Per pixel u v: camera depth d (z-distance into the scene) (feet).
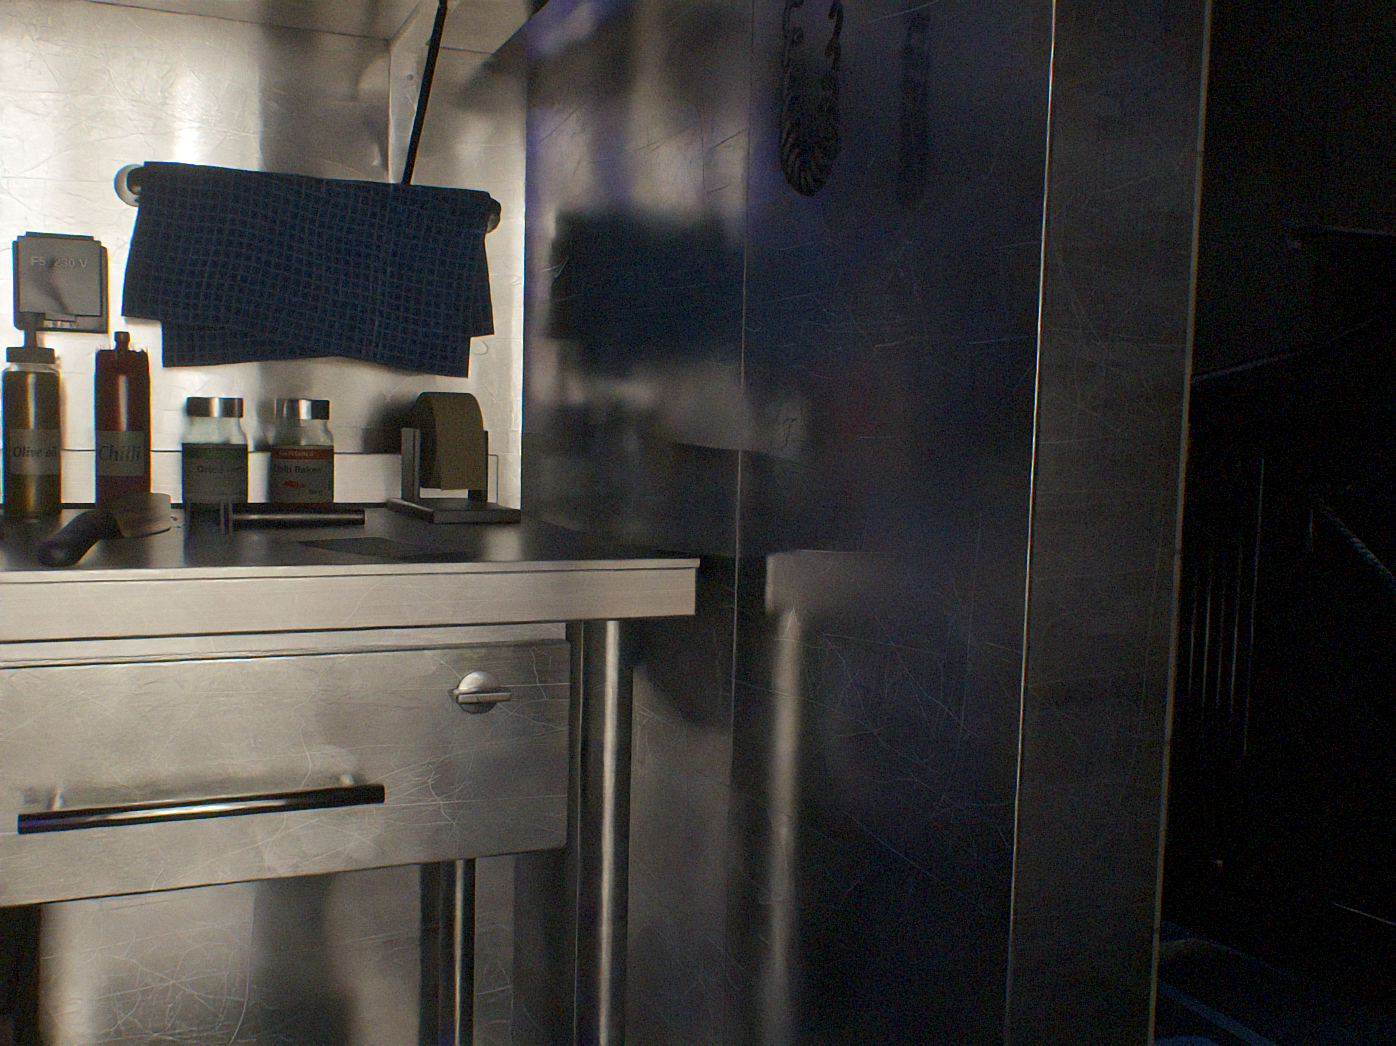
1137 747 2.368
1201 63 2.294
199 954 4.797
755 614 3.211
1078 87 2.201
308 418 4.435
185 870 2.927
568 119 4.525
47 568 2.734
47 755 2.800
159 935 4.739
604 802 3.371
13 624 2.695
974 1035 2.392
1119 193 2.251
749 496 3.237
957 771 2.435
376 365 4.862
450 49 4.868
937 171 2.479
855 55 2.753
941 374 2.472
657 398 3.790
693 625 3.562
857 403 2.757
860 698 2.755
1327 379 2.673
